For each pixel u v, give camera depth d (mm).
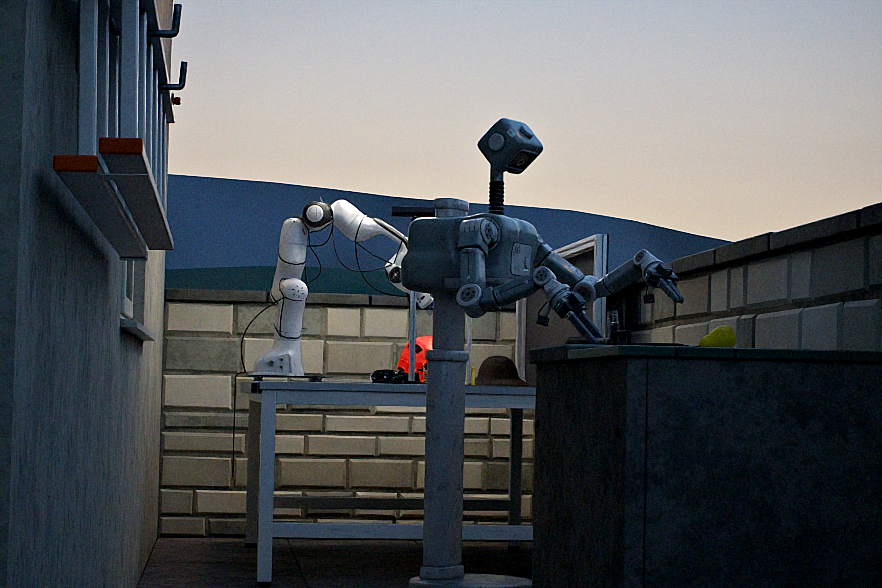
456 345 5098
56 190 2921
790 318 4847
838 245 4483
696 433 3807
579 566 4226
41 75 2635
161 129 3949
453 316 5086
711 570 3796
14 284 2396
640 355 3791
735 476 3813
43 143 2692
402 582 6667
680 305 6013
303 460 8536
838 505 3837
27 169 2485
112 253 4444
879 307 4215
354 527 6445
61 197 3014
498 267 4945
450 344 5074
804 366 3843
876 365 3862
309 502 8015
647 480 3790
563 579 4415
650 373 3801
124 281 5762
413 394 6497
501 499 8163
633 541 3779
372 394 6477
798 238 4729
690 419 3807
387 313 8614
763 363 3832
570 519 4349
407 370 7725
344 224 7285
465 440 8635
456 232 5002
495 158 5012
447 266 4986
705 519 3800
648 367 3803
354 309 8600
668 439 3799
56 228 2940
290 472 8522
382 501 8058
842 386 3851
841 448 3844
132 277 6241
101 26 3078
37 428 2722
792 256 4878
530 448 8666
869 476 3848
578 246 6957
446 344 5069
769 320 5028
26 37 2426
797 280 4798
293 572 6953
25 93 2433
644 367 3800
